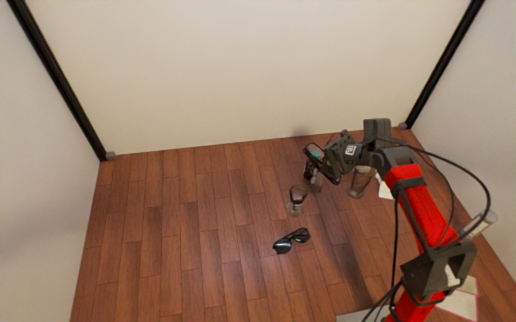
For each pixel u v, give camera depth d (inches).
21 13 29.46
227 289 36.44
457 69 44.43
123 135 45.61
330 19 37.77
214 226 41.61
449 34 43.07
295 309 35.50
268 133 51.69
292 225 42.48
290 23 37.15
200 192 44.96
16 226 26.48
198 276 37.19
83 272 36.57
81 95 39.00
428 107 51.42
